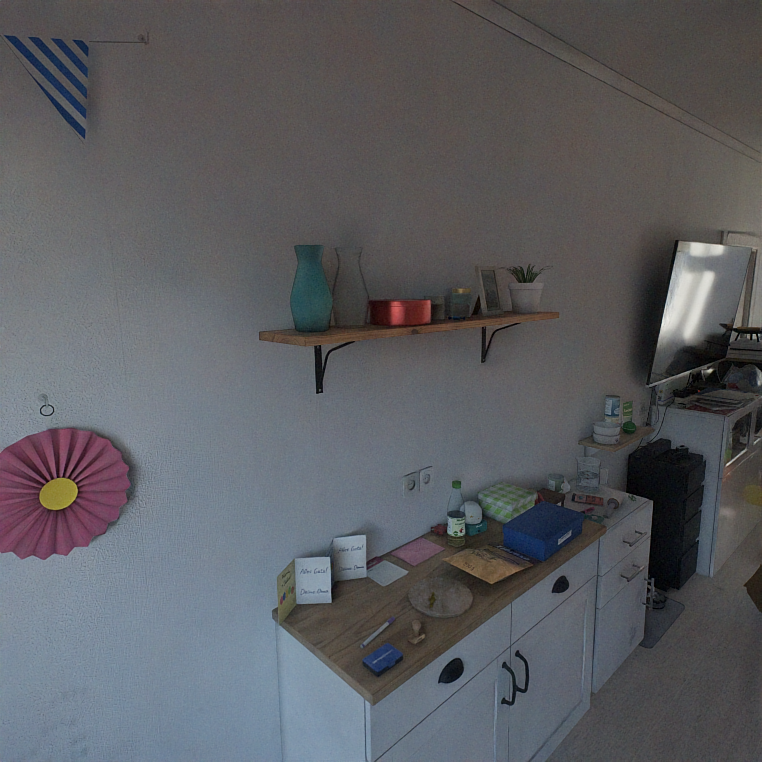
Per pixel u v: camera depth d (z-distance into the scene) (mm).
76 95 1045
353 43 1503
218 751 1488
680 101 2920
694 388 3680
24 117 1015
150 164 1175
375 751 1292
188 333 1278
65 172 1069
